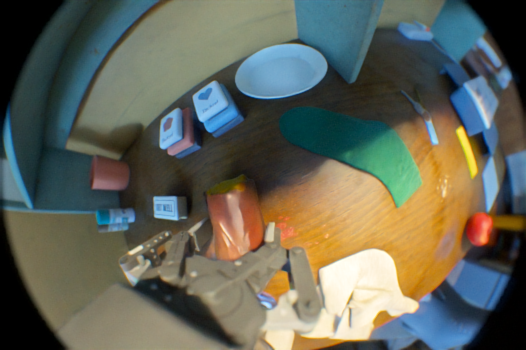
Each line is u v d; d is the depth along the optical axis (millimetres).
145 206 231
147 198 232
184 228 200
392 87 153
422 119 134
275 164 181
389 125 151
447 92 112
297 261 79
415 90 139
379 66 162
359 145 155
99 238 269
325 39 146
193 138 194
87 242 210
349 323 106
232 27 171
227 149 200
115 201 254
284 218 169
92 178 186
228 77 224
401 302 90
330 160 166
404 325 134
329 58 172
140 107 235
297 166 175
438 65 116
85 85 79
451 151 110
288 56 197
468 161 89
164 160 230
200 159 209
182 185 211
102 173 182
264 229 143
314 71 182
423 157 130
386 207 140
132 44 104
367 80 166
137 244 229
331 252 150
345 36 109
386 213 139
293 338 123
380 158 146
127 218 220
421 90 136
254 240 129
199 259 80
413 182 129
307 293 53
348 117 165
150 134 257
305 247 158
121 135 262
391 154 142
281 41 234
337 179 161
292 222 167
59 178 95
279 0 132
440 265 88
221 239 125
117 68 121
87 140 182
